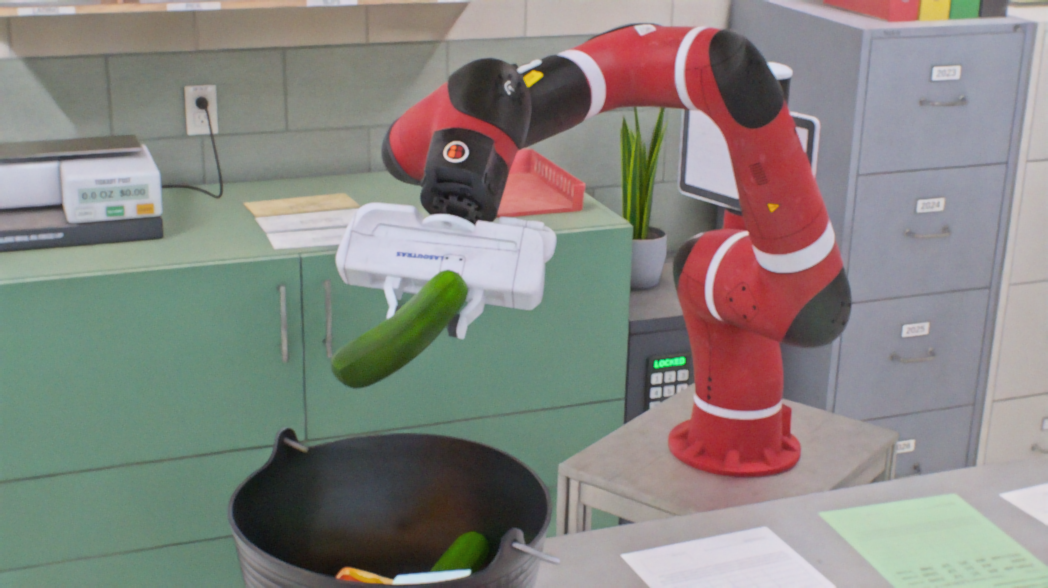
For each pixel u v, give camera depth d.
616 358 3.329
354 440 1.644
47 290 2.817
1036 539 1.924
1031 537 1.928
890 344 3.574
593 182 3.842
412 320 1.336
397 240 1.407
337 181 3.522
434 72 3.588
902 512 1.985
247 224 3.172
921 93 3.368
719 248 2.073
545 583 1.790
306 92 3.490
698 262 2.088
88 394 2.913
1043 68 3.469
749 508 1.987
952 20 3.406
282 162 3.525
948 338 3.633
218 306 2.951
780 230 1.869
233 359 2.999
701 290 2.086
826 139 3.445
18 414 2.876
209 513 3.092
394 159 1.566
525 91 1.498
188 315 2.934
